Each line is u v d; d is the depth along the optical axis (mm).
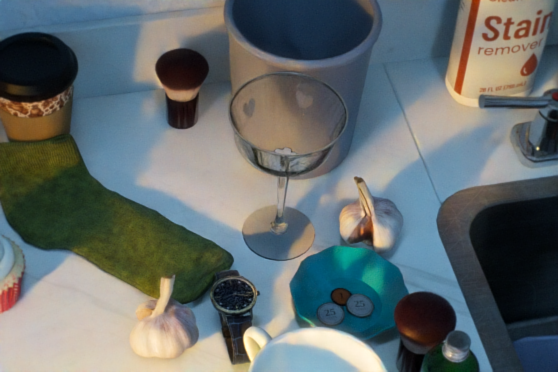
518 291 1293
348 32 1179
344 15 1172
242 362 1033
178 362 1049
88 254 1107
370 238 1141
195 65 1184
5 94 1096
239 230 1149
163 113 1244
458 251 1143
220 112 1250
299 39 1211
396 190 1193
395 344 1073
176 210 1161
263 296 1100
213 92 1268
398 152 1226
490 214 1193
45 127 1136
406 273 1126
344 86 1108
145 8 1204
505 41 1210
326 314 1082
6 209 1141
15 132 1143
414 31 1287
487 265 1249
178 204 1166
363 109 1264
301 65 1066
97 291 1093
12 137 1154
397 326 1006
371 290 1105
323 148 1012
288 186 1188
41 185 1162
